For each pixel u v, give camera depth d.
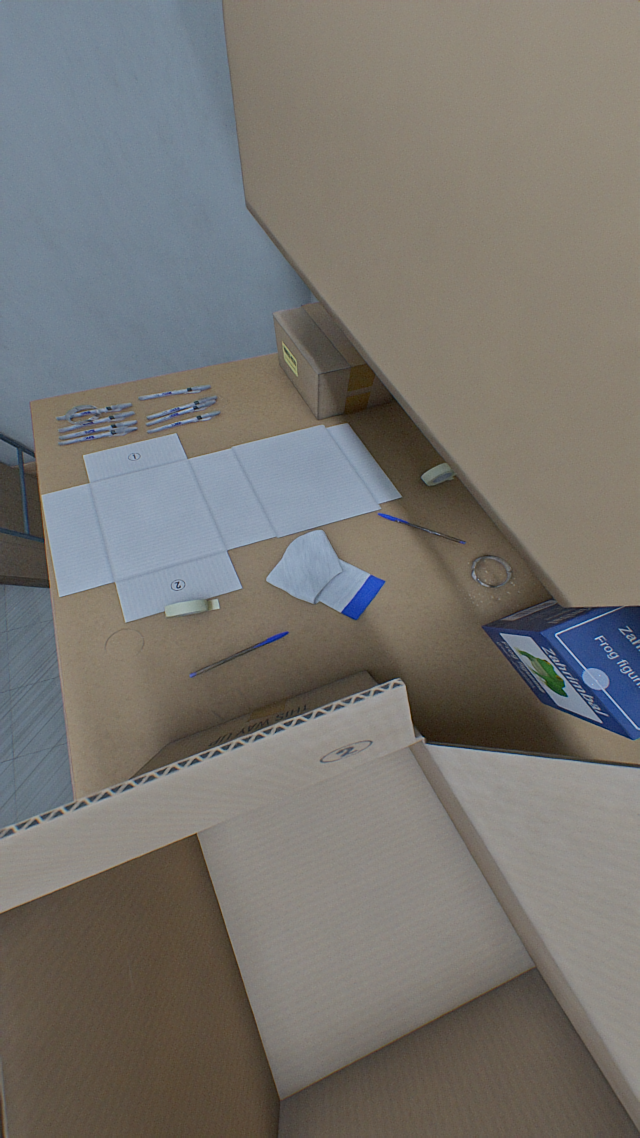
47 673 1.192
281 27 0.161
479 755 0.163
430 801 0.344
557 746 0.366
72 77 0.478
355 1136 0.234
